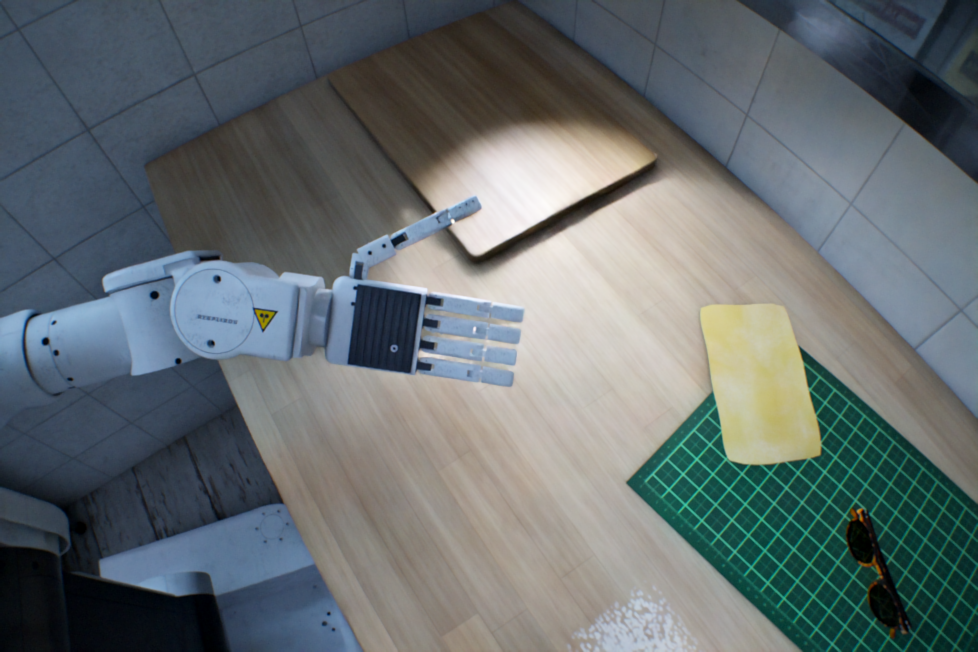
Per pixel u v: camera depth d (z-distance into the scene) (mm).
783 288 766
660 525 621
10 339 440
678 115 922
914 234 644
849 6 335
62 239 934
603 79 981
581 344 732
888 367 704
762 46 702
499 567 604
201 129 961
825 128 686
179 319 452
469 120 908
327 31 964
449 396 702
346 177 879
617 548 610
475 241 790
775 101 735
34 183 826
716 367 707
